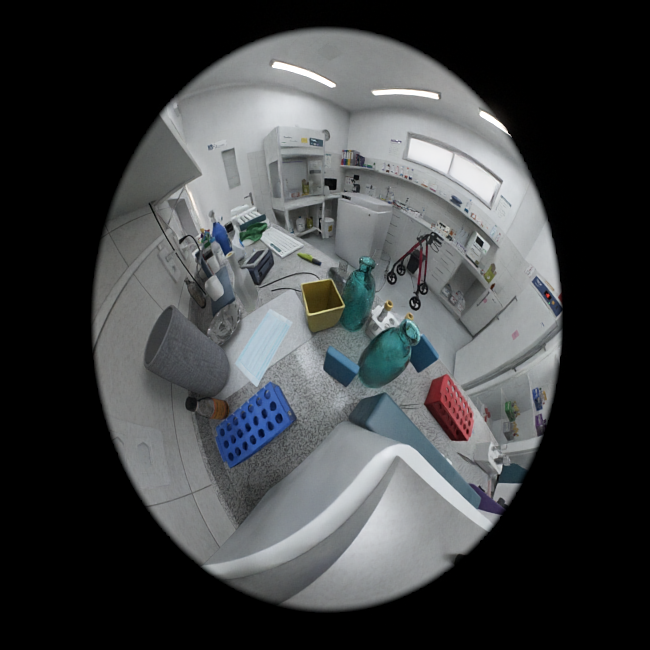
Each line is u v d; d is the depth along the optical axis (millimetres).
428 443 92
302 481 88
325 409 225
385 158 1487
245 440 136
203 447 111
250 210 766
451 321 1507
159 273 141
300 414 217
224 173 835
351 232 1601
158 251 133
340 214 1584
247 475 133
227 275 423
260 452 166
